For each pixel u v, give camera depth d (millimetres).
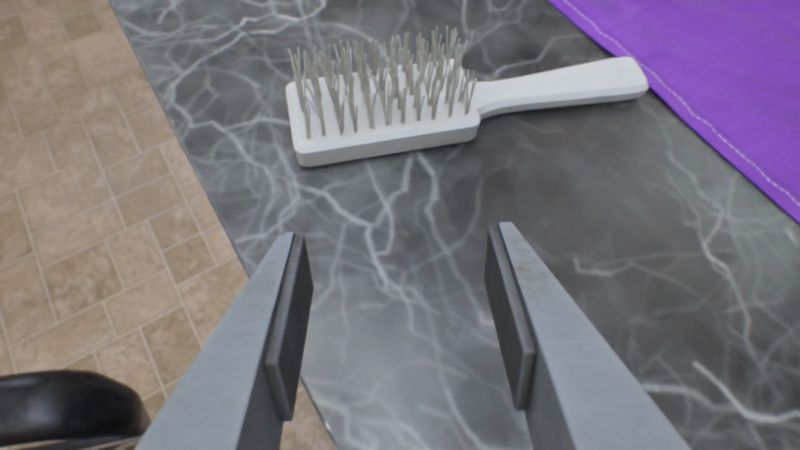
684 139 209
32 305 1138
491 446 153
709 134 210
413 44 231
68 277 1171
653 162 204
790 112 217
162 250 1209
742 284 180
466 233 186
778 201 195
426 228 187
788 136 211
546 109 215
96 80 1453
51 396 440
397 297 174
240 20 236
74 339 1105
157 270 1185
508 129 209
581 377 68
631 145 207
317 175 197
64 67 1473
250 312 81
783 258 185
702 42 235
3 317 1123
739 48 234
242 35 231
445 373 163
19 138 1351
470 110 197
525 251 92
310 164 194
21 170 1304
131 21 234
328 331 168
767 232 190
